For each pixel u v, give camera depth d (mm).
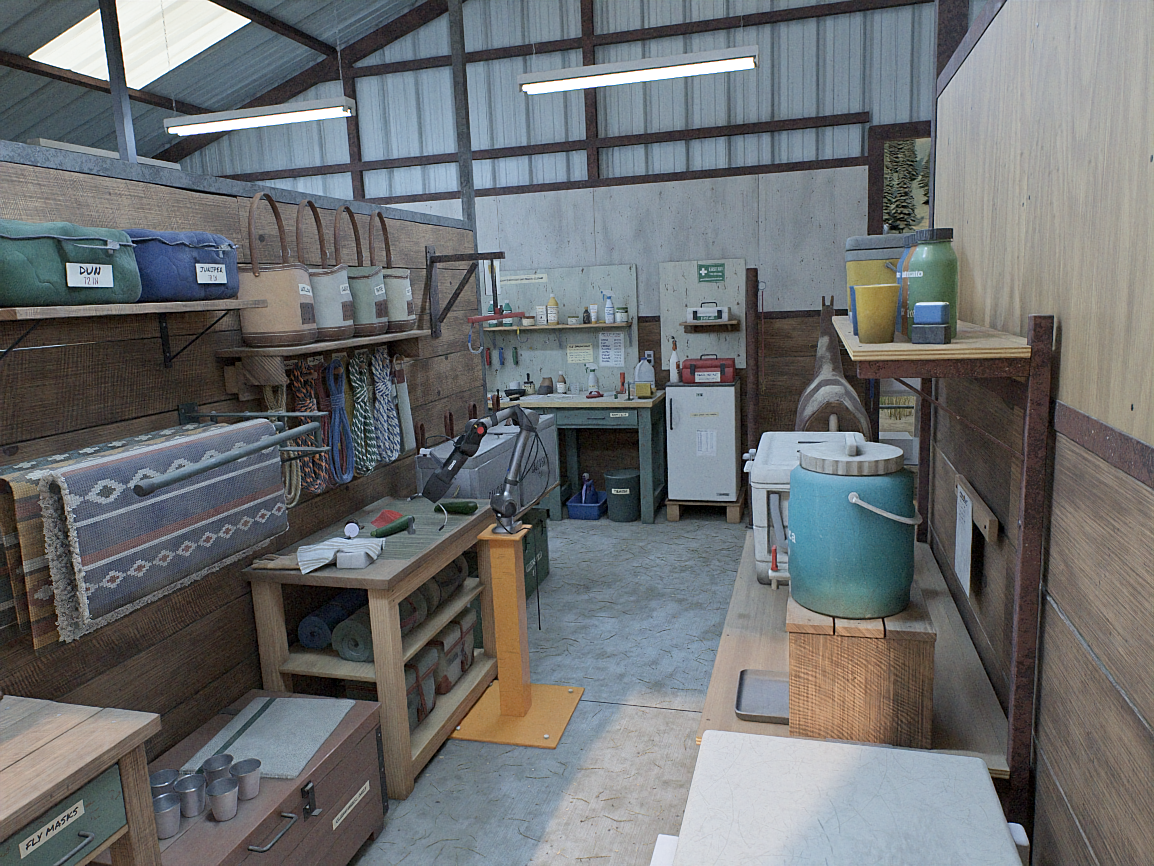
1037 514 1372
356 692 2881
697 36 5778
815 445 1658
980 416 1950
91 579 1731
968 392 2097
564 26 6048
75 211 2129
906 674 1514
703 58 4003
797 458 2419
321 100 4596
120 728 1625
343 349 3185
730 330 5963
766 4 5620
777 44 5675
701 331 6040
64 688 2103
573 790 2771
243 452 1994
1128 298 1042
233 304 2275
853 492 1494
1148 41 984
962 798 1304
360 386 3139
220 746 2324
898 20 5424
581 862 2421
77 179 2135
